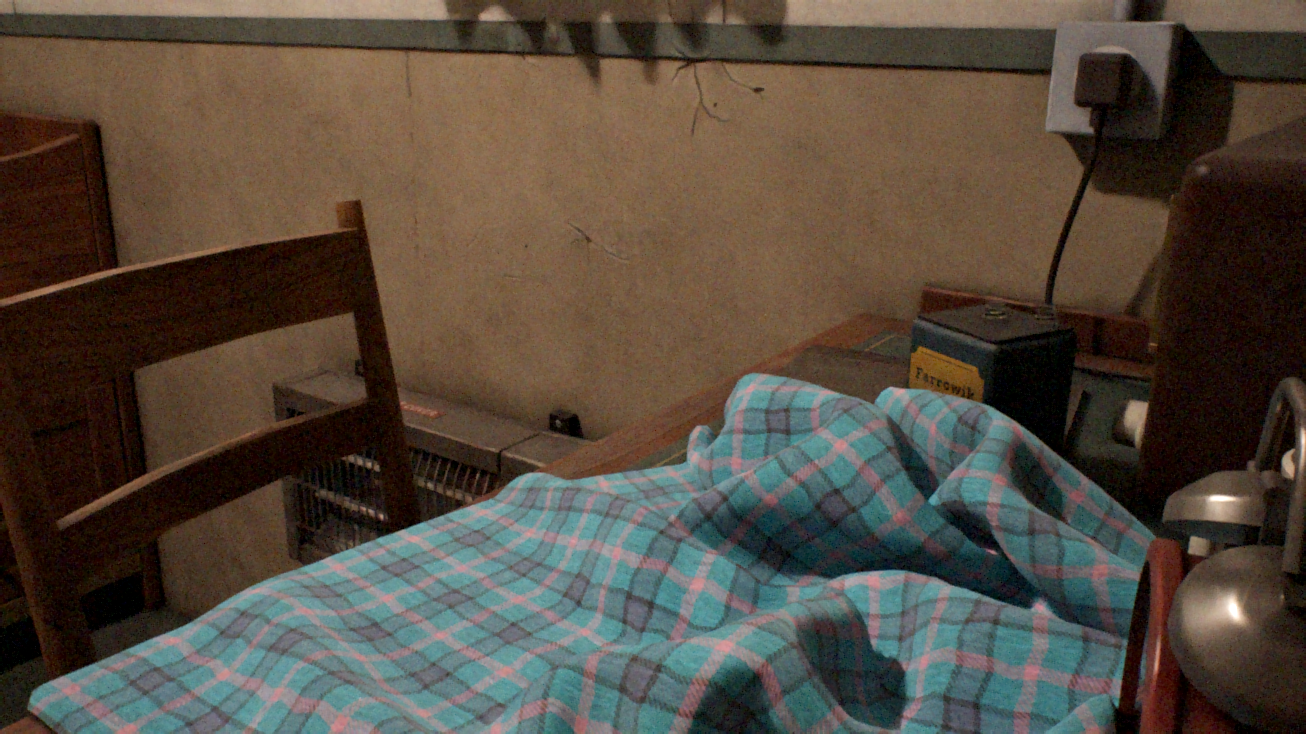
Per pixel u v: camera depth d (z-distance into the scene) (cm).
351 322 146.6
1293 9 77.3
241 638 45.3
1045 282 92.0
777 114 102.6
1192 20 81.0
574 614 48.2
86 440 178.5
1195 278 53.7
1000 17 88.9
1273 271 51.4
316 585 49.9
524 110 120.3
